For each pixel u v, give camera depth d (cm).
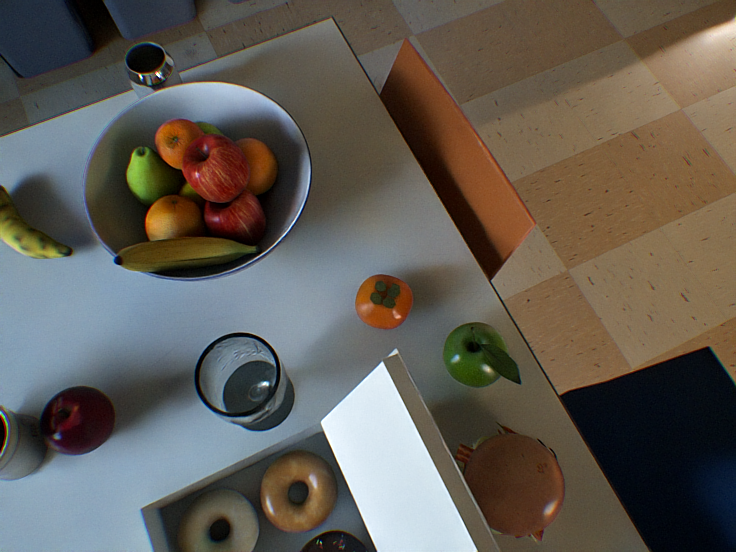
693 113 176.8
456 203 86.4
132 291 77.3
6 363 73.8
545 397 72.3
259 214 73.1
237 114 80.5
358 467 58.4
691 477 73.9
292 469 66.2
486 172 78.5
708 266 158.8
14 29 164.3
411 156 84.8
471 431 70.8
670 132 174.4
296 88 89.2
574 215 164.4
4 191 80.1
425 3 192.5
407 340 74.9
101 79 181.2
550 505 59.9
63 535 66.6
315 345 74.7
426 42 186.6
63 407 65.4
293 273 78.2
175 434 70.7
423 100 85.3
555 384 147.2
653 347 150.6
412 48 83.4
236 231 71.6
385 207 81.8
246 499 66.3
